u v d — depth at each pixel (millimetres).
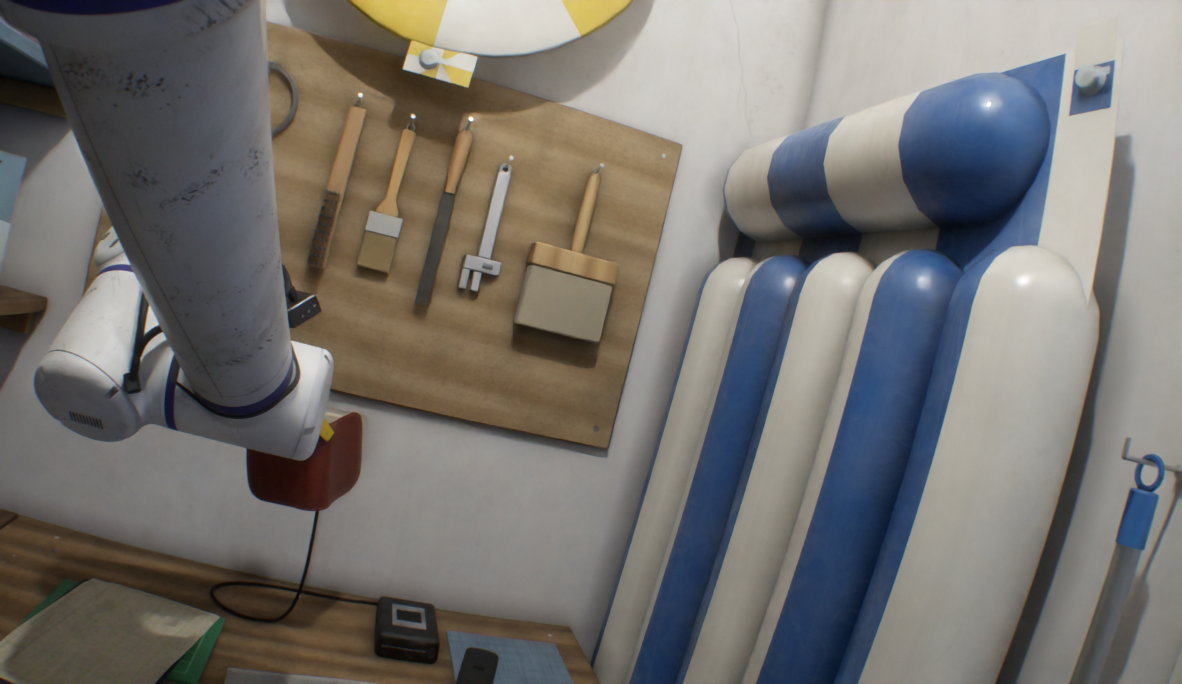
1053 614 566
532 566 1173
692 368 1107
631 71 1163
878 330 695
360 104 1015
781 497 809
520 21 1002
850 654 600
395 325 1070
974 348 560
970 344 565
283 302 431
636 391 1203
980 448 538
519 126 1102
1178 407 499
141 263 306
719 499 948
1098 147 544
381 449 1091
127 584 862
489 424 1122
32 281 917
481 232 1098
